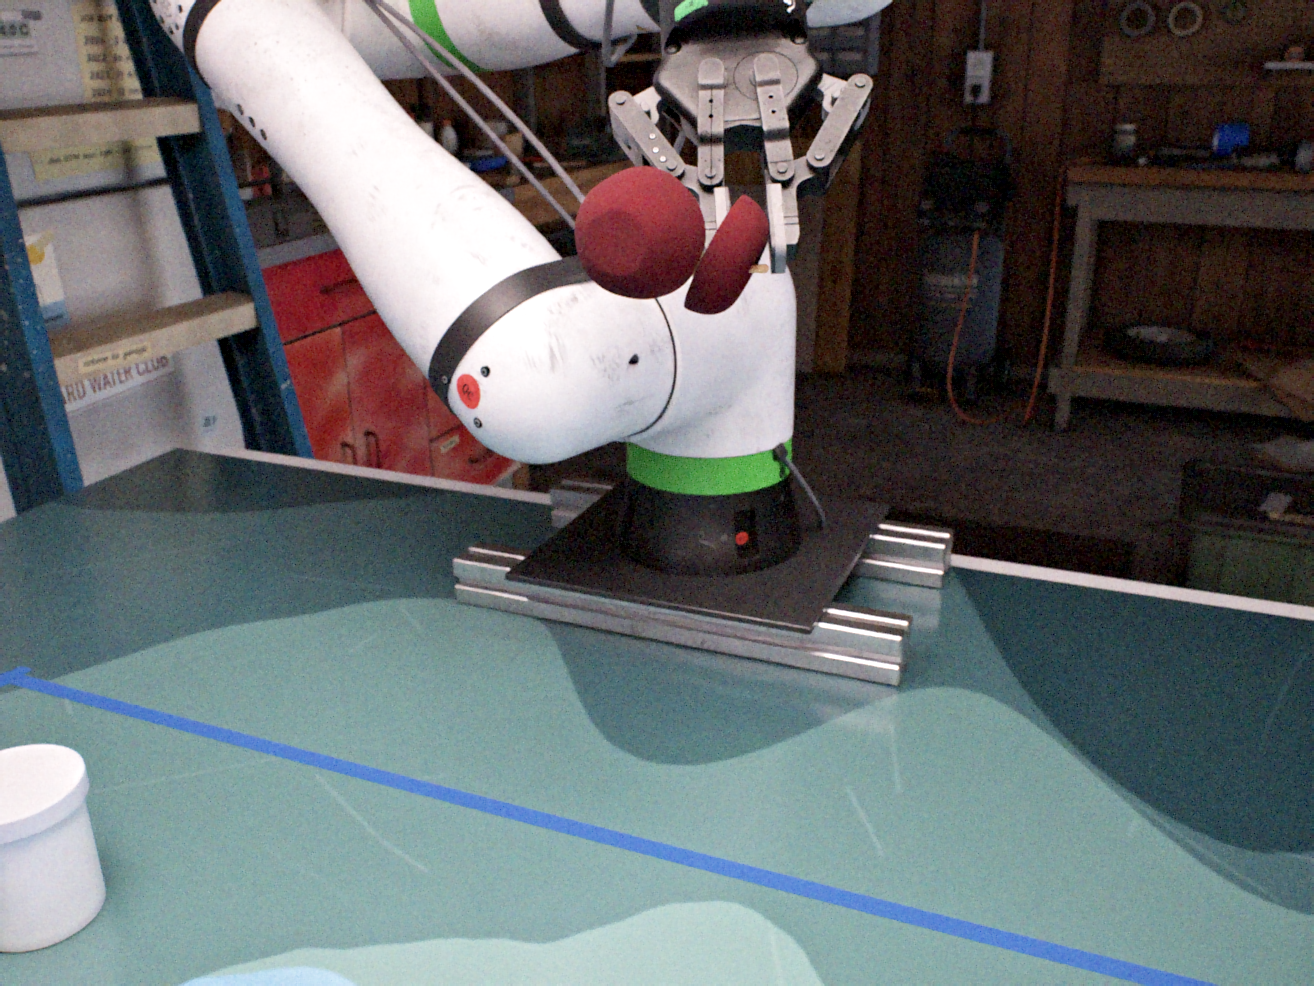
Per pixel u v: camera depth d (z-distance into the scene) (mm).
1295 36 3902
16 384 1599
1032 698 835
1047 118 4315
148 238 1999
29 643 931
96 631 949
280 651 914
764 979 592
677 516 918
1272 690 839
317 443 2639
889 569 1010
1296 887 647
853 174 4636
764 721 813
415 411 2978
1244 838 687
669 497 916
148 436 2057
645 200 496
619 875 666
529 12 894
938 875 662
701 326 817
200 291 2124
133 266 1977
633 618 923
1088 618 945
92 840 637
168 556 1084
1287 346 4116
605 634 933
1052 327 4563
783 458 921
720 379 847
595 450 3993
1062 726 801
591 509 1054
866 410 4364
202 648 920
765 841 693
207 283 1989
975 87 4317
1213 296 4299
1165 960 598
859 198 4688
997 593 990
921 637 921
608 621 932
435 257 761
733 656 897
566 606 945
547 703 838
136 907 646
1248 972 589
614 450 3991
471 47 951
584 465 3858
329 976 597
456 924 631
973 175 4148
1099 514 3411
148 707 840
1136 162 3779
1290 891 644
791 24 587
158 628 952
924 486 3639
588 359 748
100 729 814
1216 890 646
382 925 631
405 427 2946
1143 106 4177
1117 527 3322
